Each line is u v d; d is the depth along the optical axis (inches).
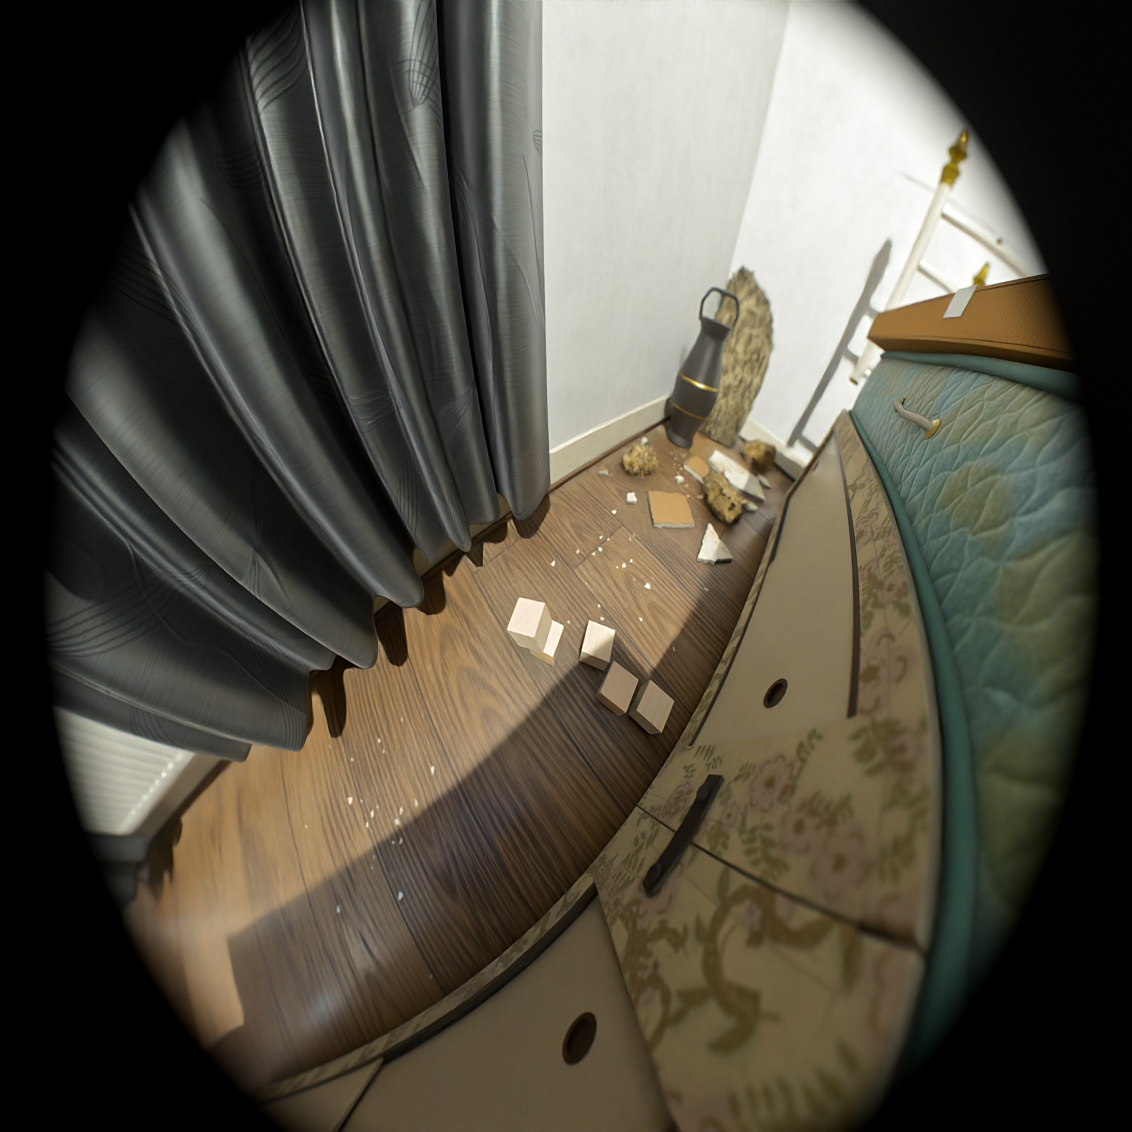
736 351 27.29
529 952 5.82
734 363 28.15
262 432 4.27
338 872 7.50
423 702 14.05
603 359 20.56
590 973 3.98
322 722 11.97
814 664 5.80
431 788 11.48
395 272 5.78
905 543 3.66
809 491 16.54
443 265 6.23
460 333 8.45
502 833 10.75
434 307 7.20
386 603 17.00
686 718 14.42
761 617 12.77
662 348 25.72
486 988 4.73
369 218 3.51
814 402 24.30
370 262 4.40
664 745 13.58
